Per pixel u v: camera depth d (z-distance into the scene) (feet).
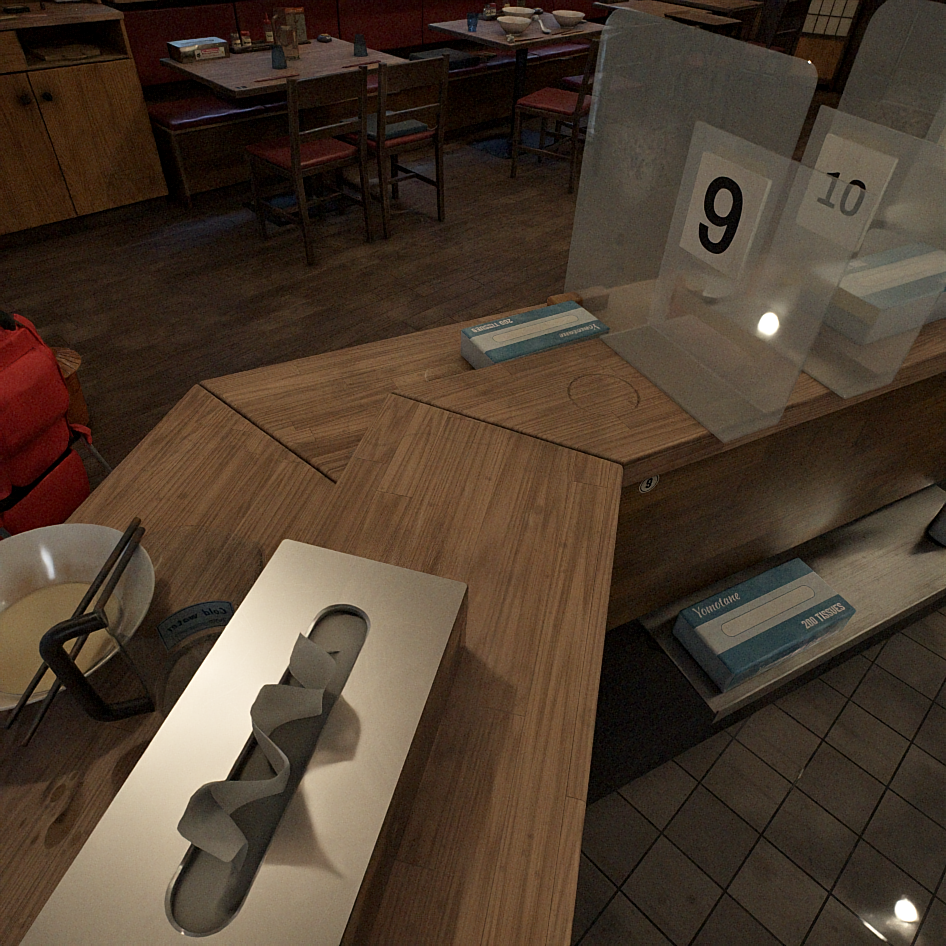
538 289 10.417
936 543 3.494
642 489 2.246
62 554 2.306
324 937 0.934
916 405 2.864
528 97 13.074
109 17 9.918
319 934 0.936
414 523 1.814
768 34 21.102
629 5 16.560
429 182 11.908
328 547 1.739
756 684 2.846
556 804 1.294
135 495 2.749
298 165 9.702
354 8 13.696
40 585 2.288
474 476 1.960
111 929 0.930
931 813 4.851
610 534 1.815
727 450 2.352
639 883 4.437
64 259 10.460
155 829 1.025
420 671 1.241
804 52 20.012
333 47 11.783
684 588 2.925
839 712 5.401
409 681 1.225
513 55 15.930
